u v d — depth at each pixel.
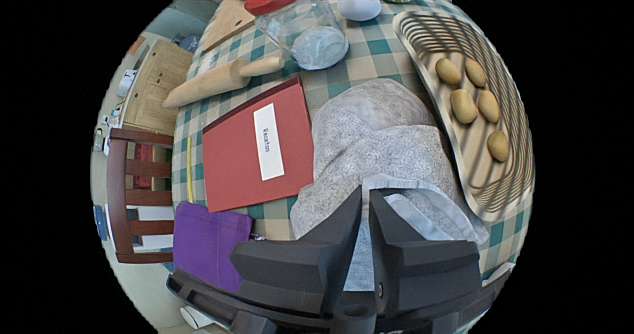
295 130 0.263
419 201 0.120
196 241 0.325
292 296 0.056
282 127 0.271
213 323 1.335
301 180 0.254
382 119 0.180
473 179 0.177
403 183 0.109
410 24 0.157
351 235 0.091
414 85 0.216
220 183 0.311
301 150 0.257
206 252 0.314
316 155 0.194
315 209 0.134
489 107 0.144
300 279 0.053
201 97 0.338
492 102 0.138
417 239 0.065
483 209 0.117
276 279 0.056
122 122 0.708
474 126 0.177
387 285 0.061
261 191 0.276
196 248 0.322
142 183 0.954
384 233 0.073
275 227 0.278
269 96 0.285
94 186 0.542
